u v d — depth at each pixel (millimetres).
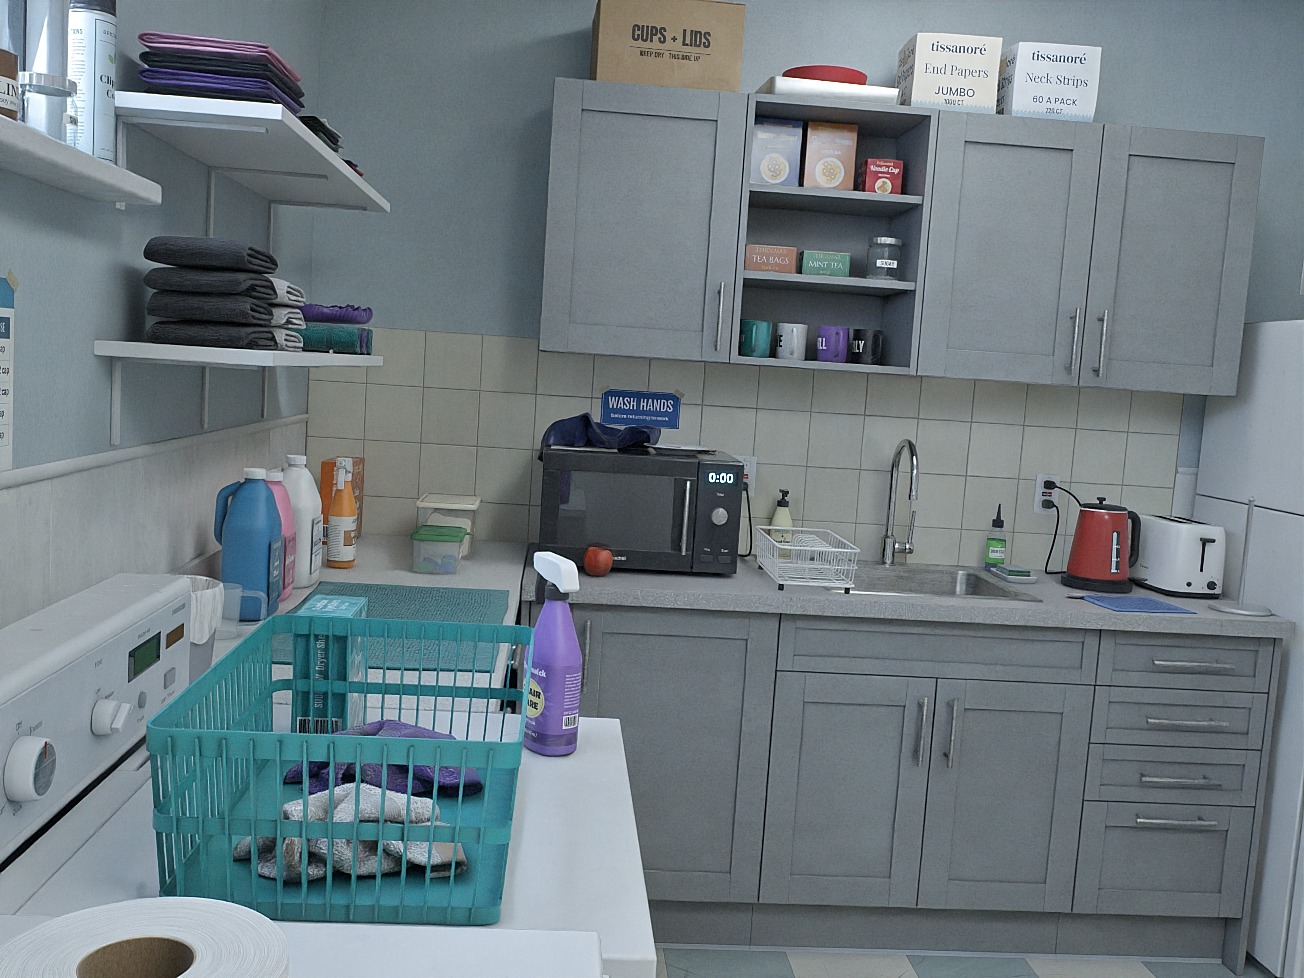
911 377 3345
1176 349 3058
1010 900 2903
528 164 3210
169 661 1529
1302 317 3409
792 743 2823
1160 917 3007
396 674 1859
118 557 1899
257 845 1021
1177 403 3408
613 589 2713
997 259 3001
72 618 1333
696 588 2770
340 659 1462
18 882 1067
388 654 1964
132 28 1829
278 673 1820
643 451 3055
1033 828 2897
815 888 2864
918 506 3384
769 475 3344
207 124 1797
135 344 1754
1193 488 3437
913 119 3002
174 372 2120
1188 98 3321
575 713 1508
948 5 3248
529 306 3248
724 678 2803
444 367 3248
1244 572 2942
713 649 2794
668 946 2918
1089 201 2995
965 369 3016
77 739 1242
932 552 3400
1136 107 3313
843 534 3376
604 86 2881
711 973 2810
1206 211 3027
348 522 2715
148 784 1321
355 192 2484
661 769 2814
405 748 1008
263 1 2564
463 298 3233
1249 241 3035
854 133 3082
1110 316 3029
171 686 1543
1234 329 3056
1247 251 3038
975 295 3006
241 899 1054
